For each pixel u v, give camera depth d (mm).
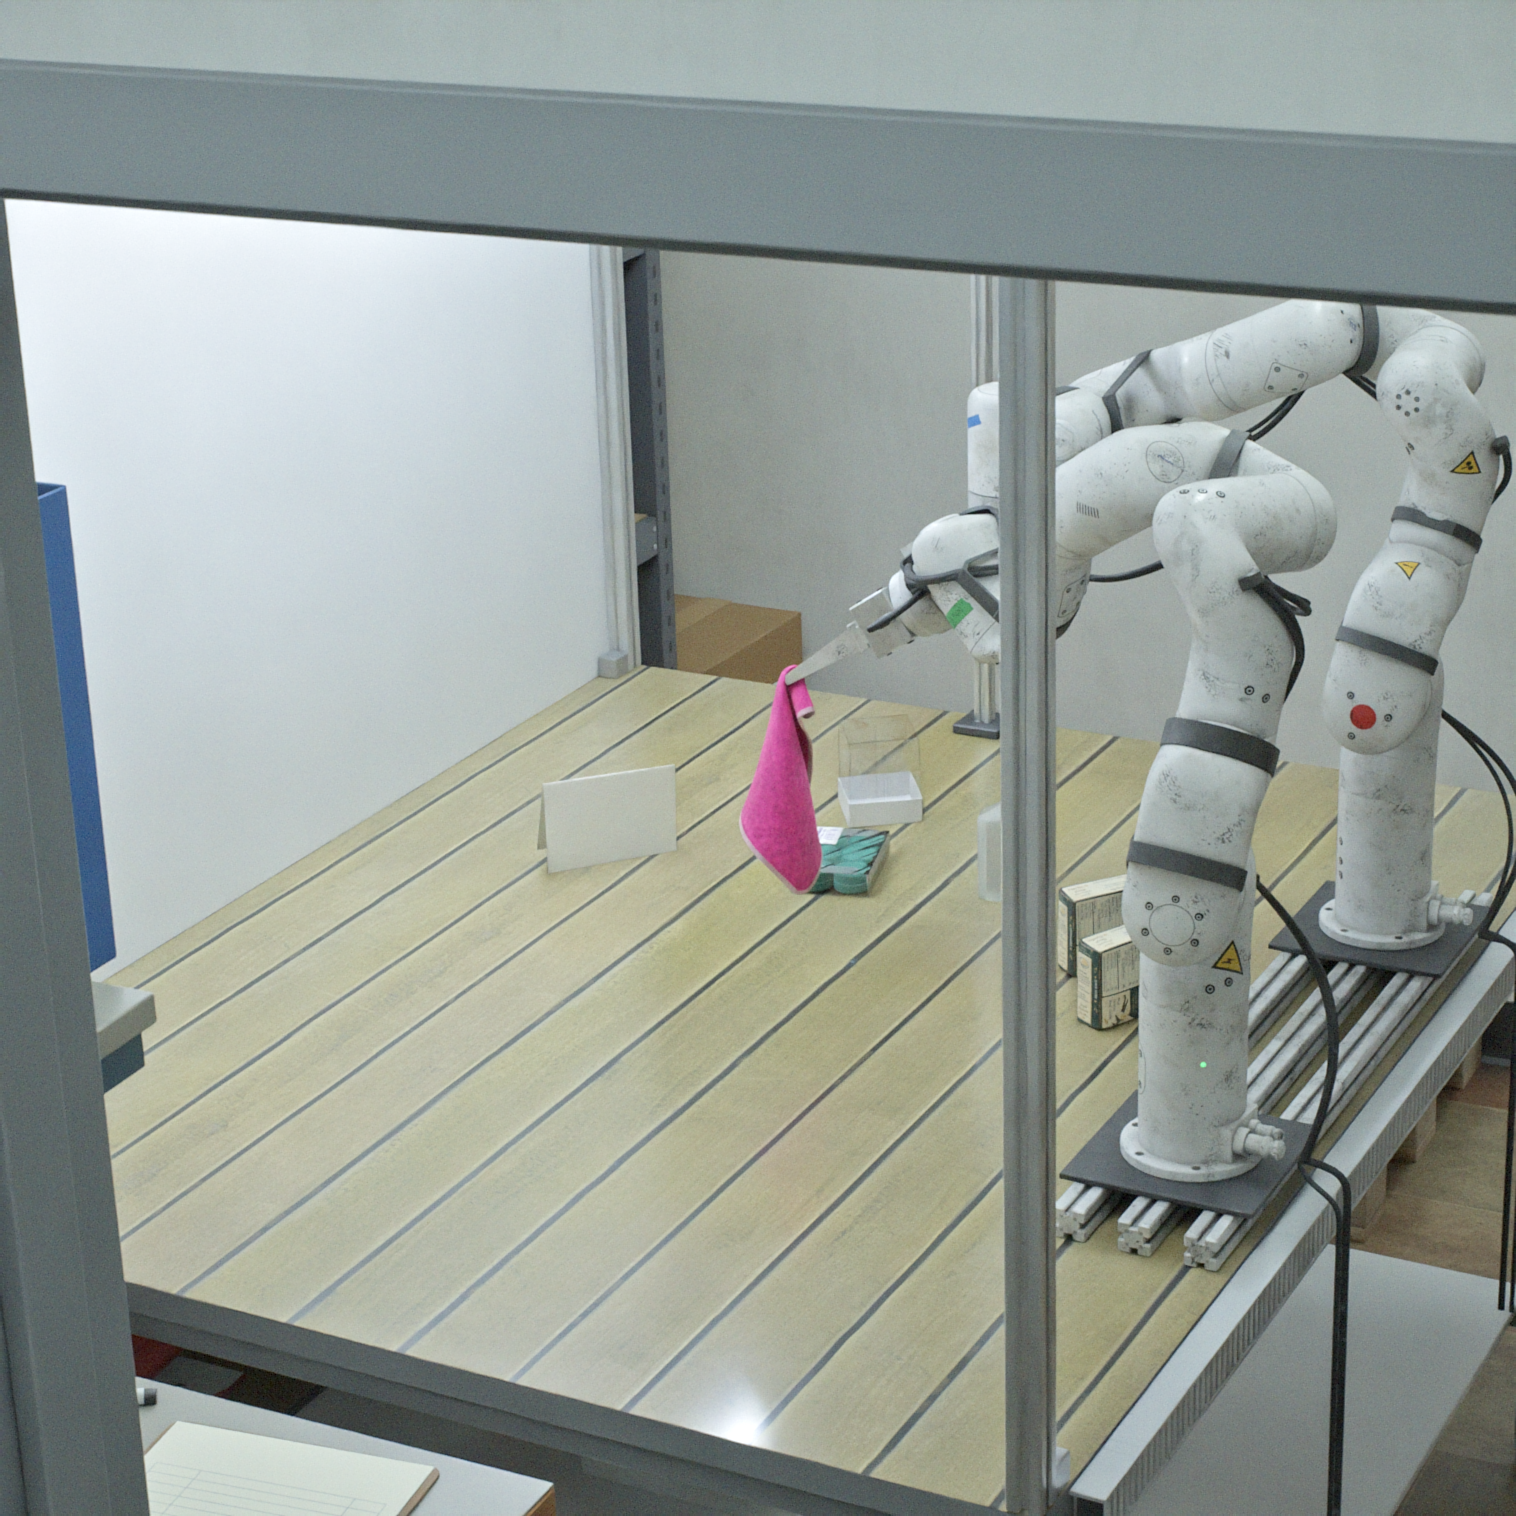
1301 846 3738
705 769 4014
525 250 4034
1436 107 1083
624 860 3761
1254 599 2766
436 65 1241
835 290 5186
